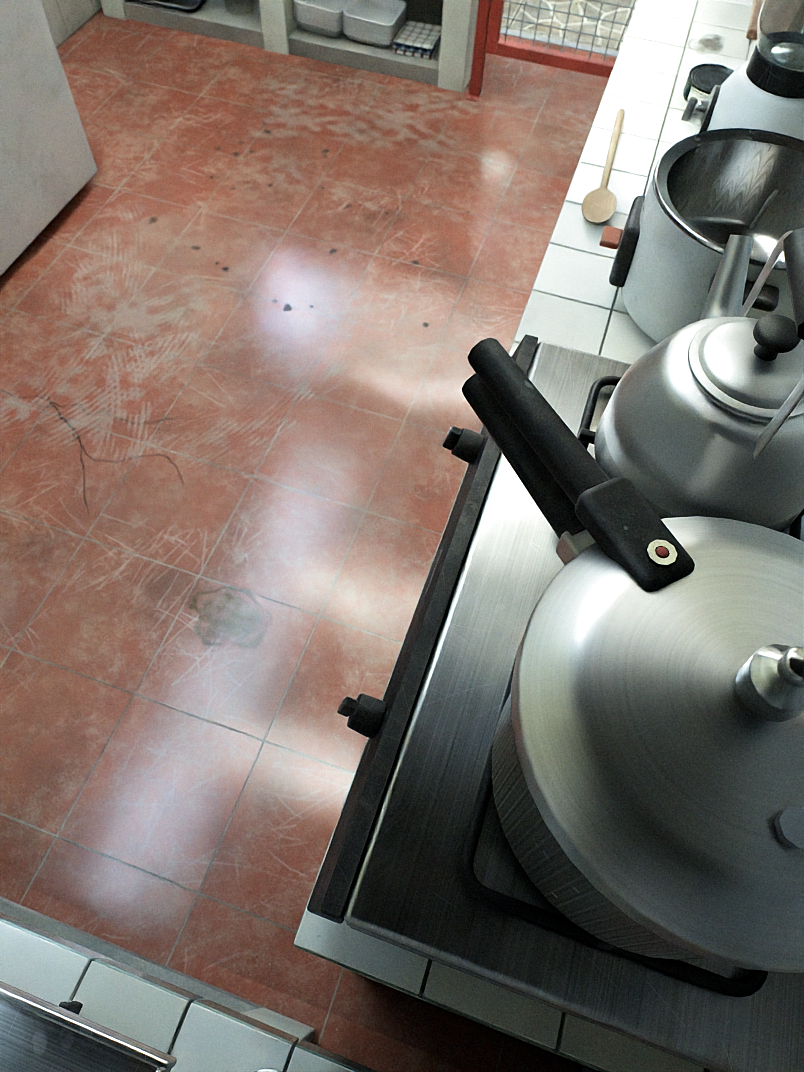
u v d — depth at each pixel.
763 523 0.599
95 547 1.768
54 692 1.585
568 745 0.363
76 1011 0.607
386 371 2.081
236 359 2.089
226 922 1.372
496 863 0.542
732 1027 0.494
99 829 1.448
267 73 2.847
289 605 1.705
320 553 1.777
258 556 1.768
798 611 0.394
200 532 1.797
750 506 0.579
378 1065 1.268
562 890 0.440
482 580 0.660
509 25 3.084
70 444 1.922
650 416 0.591
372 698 0.620
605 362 0.800
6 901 1.334
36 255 2.286
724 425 0.555
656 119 1.197
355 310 2.201
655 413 0.587
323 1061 0.665
